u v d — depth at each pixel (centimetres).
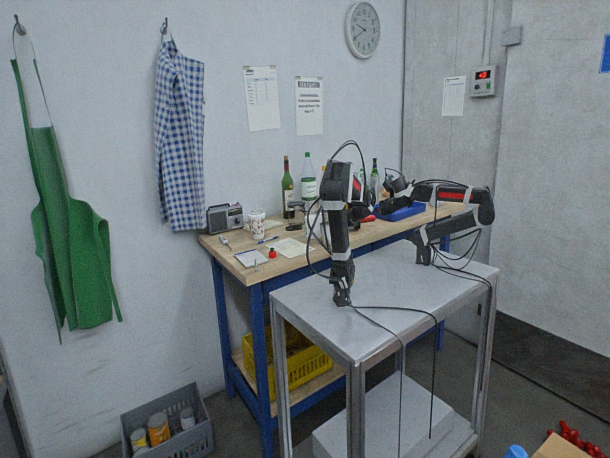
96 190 151.7
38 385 152.5
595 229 158.0
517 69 174.7
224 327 189.2
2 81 128.4
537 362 190.0
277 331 129.2
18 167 135.4
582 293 166.5
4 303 140.5
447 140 222.5
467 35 200.4
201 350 194.3
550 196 171.4
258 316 140.2
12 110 131.4
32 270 143.8
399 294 120.4
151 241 168.6
